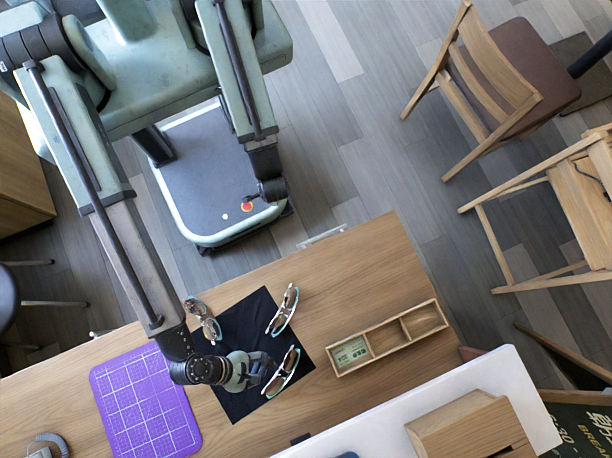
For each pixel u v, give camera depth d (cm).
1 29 68.2
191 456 103.1
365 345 108.5
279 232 192.2
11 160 164.2
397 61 210.9
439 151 201.1
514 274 189.2
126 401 105.3
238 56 75.8
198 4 73.9
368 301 111.3
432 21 215.9
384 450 79.9
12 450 102.9
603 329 184.5
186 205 167.4
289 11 216.3
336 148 200.9
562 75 161.1
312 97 206.3
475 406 74.3
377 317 110.5
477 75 160.5
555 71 161.3
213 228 165.6
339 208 194.8
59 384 106.2
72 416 104.7
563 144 202.5
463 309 185.8
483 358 84.0
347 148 200.9
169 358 81.4
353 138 202.0
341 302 111.2
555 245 192.1
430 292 112.0
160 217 193.1
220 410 105.4
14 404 105.1
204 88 89.2
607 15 218.3
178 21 78.0
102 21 89.4
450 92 165.1
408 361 108.3
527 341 183.1
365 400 106.2
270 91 206.7
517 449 68.2
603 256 127.0
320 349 108.7
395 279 112.6
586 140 119.4
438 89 207.9
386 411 81.4
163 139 163.6
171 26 89.3
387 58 211.1
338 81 208.2
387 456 79.7
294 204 195.0
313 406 105.8
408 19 216.0
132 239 75.8
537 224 194.1
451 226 193.5
